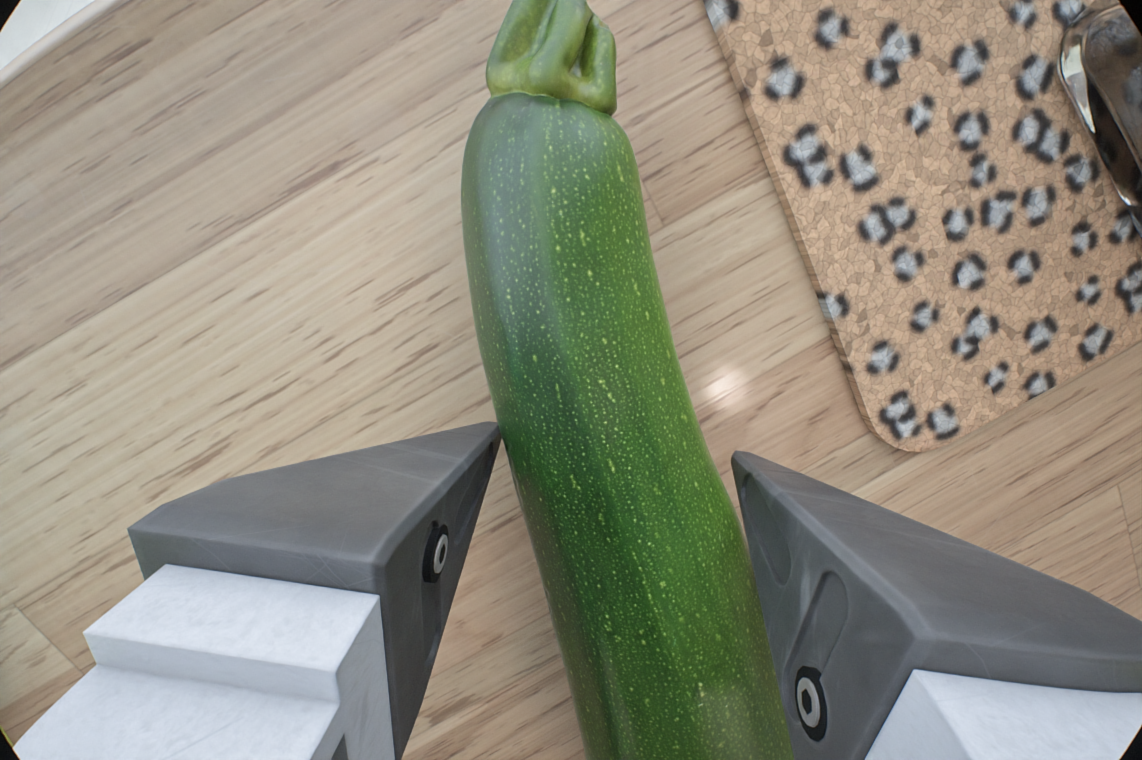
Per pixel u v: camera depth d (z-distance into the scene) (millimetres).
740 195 109
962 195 111
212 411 106
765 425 122
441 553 63
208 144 95
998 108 108
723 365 117
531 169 69
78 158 93
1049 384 125
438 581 66
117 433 105
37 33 143
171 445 107
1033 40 105
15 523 106
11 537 107
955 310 117
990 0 102
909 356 119
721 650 81
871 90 104
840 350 118
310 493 55
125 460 106
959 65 104
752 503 88
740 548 87
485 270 77
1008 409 125
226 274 100
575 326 73
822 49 101
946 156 109
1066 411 131
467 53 96
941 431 124
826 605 59
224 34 91
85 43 89
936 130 107
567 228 71
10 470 104
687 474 81
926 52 103
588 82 75
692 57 101
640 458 77
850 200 108
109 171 94
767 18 98
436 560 61
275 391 107
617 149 73
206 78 92
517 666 129
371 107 96
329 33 93
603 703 86
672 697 80
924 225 112
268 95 94
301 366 106
